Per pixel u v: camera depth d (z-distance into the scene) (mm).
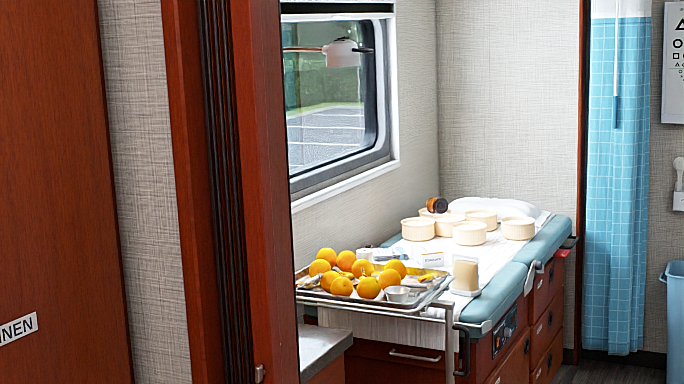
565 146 3767
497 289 2689
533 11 3711
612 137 3510
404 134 3647
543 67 3741
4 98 1029
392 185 3557
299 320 2877
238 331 1255
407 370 2678
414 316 2556
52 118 1102
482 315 2487
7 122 1035
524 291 2883
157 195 1217
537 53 3741
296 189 2790
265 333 1217
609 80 3468
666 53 3532
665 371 3841
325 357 2033
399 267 2376
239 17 1129
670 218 3711
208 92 1184
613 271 3575
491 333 2696
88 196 1171
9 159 1041
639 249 3571
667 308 3555
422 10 3761
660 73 3608
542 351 3317
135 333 1295
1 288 1041
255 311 1218
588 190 3595
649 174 3716
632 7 3345
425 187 3918
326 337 2129
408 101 3668
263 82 1159
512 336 2947
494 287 2710
